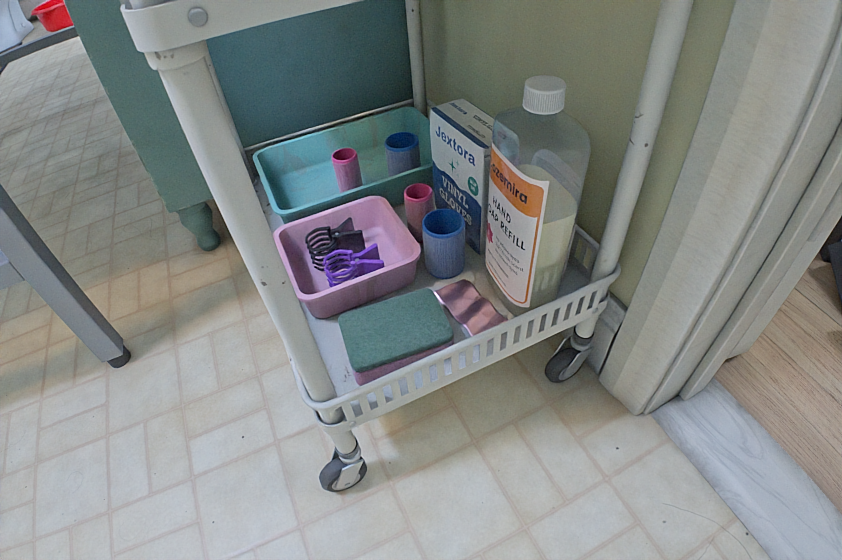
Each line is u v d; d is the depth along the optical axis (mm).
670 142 343
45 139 1155
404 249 489
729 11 258
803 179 286
